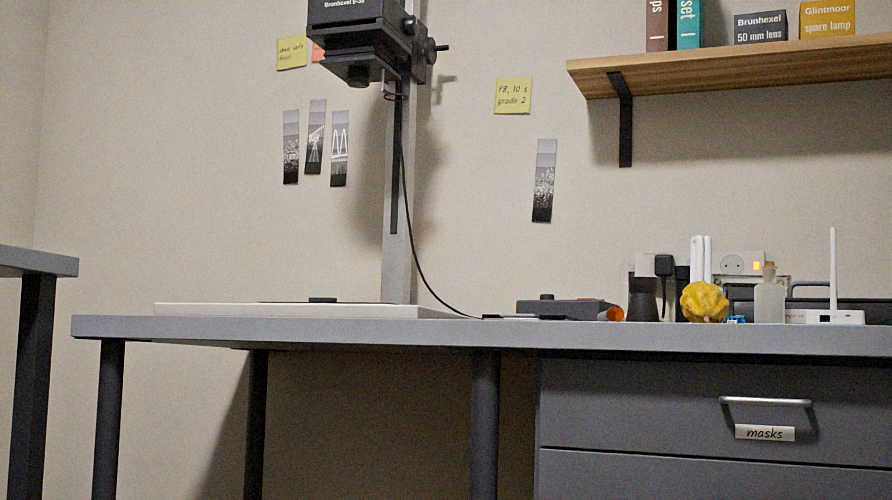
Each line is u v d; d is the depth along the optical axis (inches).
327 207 84.08
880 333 45.45
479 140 79.47
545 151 77.23
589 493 51.36
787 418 48.13
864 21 69.47
